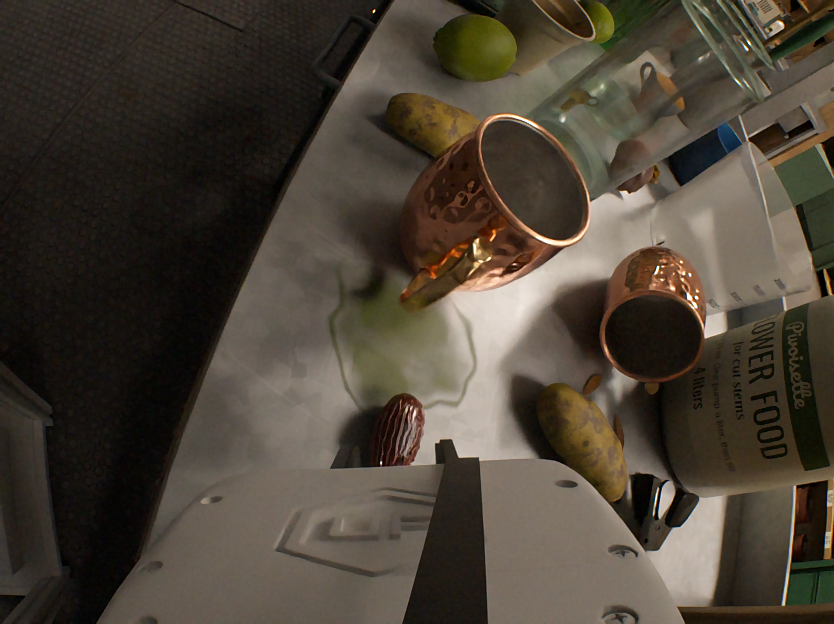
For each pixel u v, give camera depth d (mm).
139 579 70
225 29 1329
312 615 60
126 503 882
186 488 219
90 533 821
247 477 125
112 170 1052
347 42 1562
